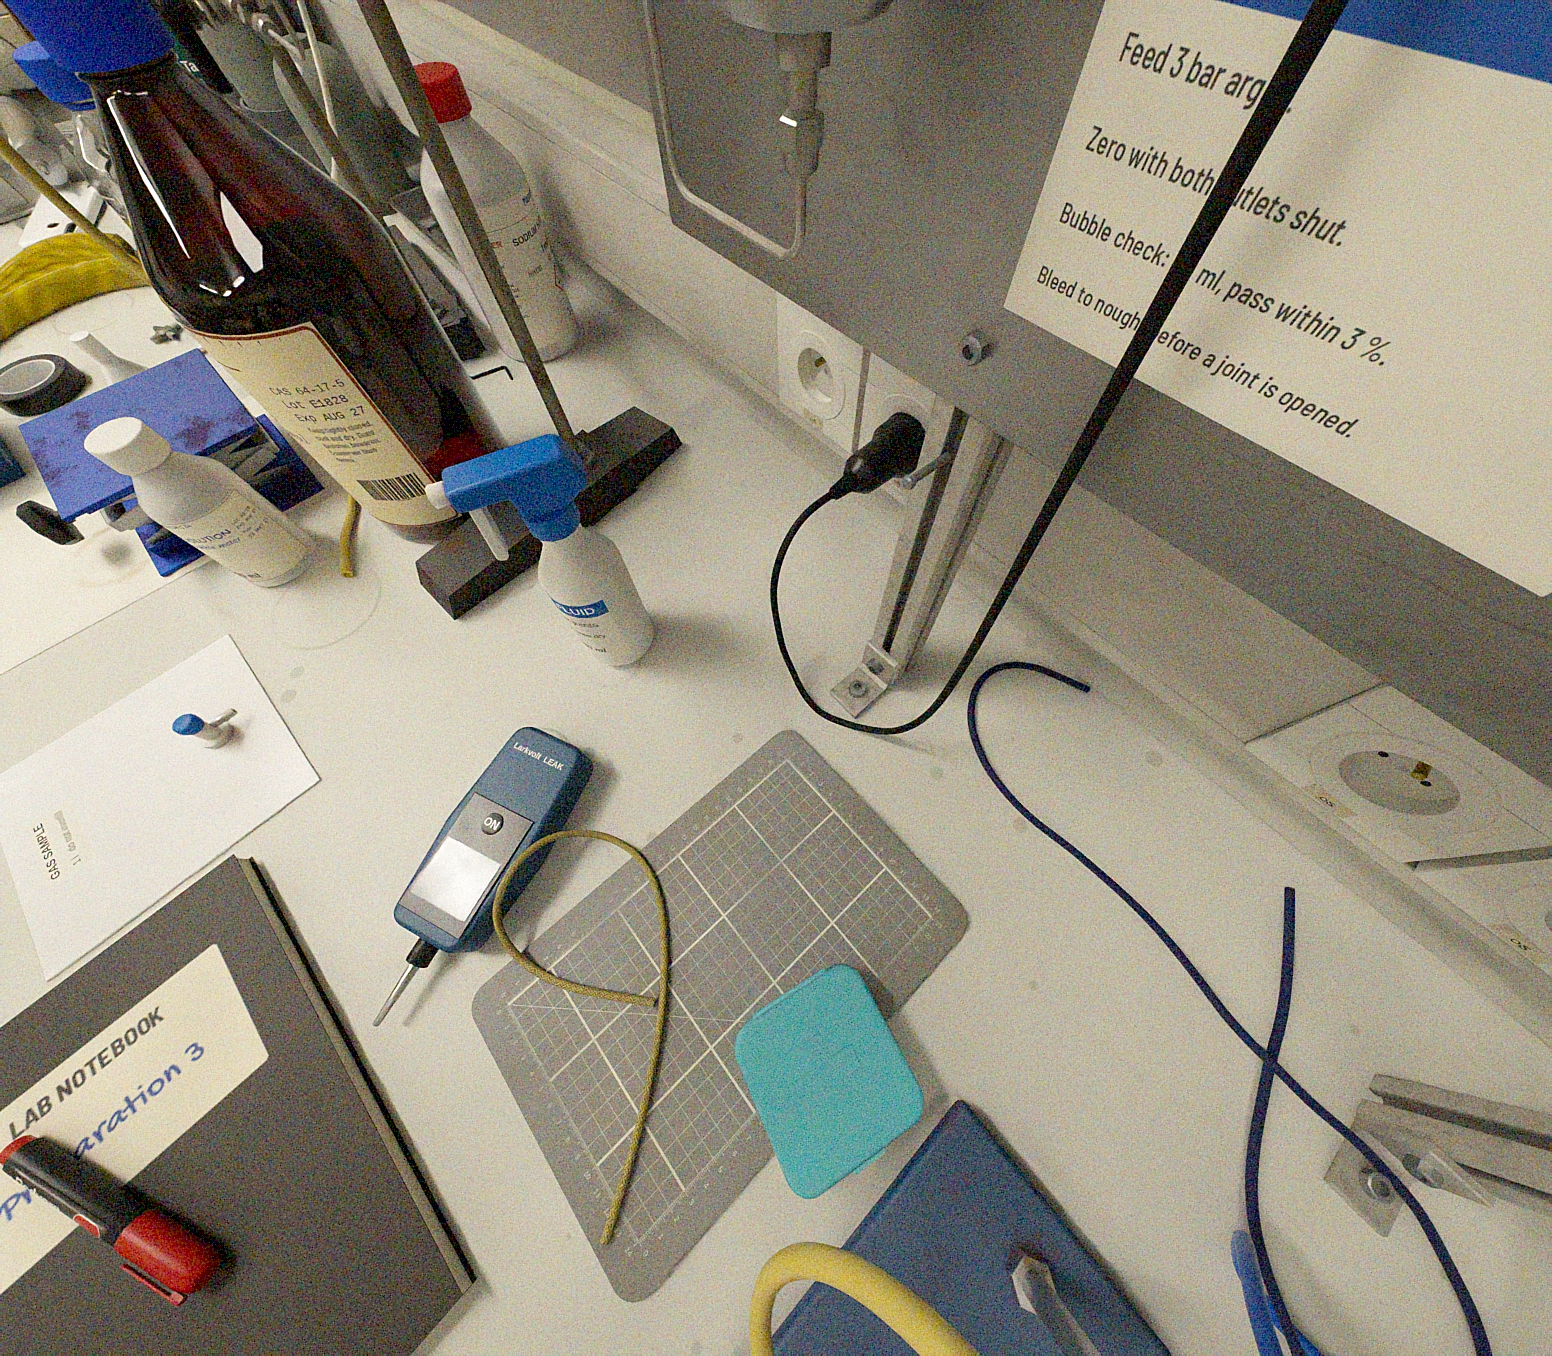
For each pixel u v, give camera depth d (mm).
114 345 633
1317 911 343
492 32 524
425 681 428
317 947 344
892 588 330
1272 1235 277
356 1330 257
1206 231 114
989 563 372
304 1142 289
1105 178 132
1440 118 93
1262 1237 270
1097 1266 263
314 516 508
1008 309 169
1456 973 327
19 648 447
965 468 228
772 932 340
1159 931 335
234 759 399
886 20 147
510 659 435
